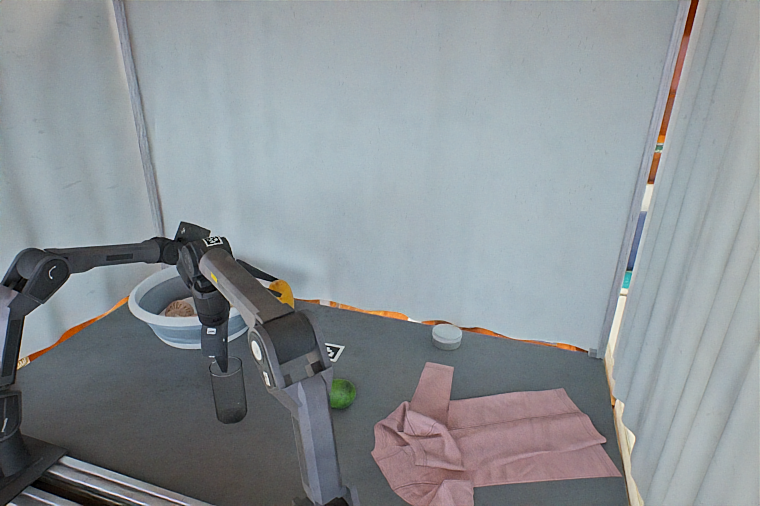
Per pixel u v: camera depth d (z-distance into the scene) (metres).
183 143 1.571
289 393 0.613
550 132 1.197
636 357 1.130
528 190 1.271
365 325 1.498
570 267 1.324
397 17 1.223
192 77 1.467
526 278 1.357
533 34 1.140
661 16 1.050
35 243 1.319
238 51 1.381
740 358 0.618
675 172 0.983
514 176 1.278
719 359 0.654
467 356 1.357
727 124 0.796
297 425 0.639
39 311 1.340
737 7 0.818
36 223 1.319
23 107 1.232
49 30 1.268
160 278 1.537
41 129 1.277
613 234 1.248
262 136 1.469
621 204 1.214
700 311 0.779
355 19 1.257
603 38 1.098
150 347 1.383
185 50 1.442
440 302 1.504
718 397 0.656
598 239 1.273
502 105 1.224
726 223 0.723
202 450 1.043
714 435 0.665
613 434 1.095
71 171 1.377
